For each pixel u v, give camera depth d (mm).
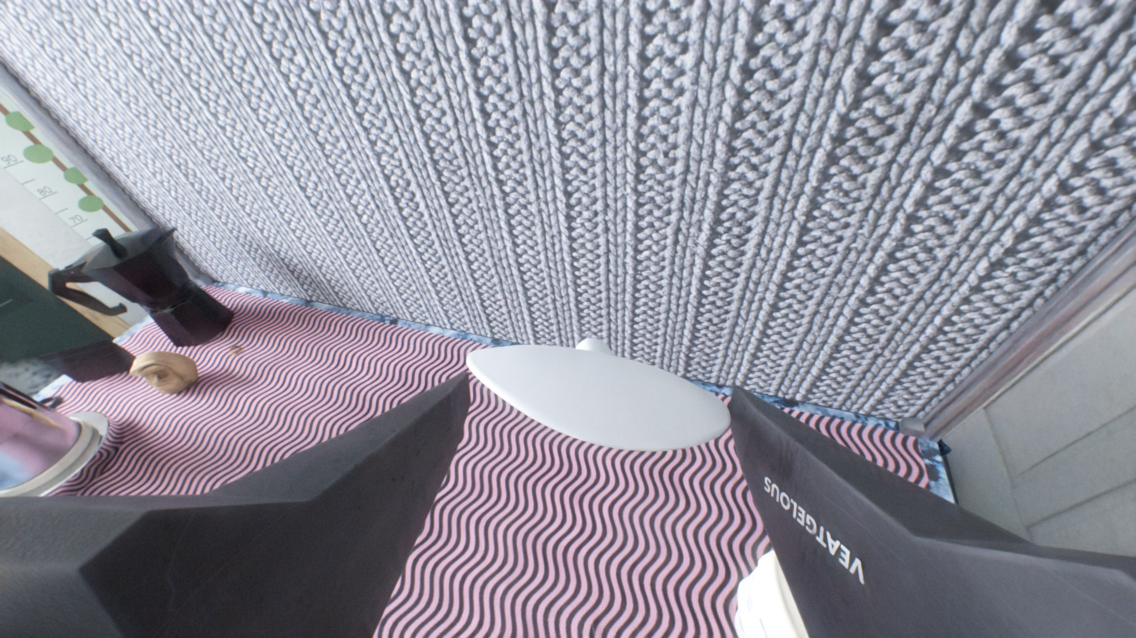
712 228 420
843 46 287
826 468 73
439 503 508
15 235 1216
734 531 460
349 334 730
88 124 624
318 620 63
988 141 300
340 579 67
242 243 732
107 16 468
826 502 73
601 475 517
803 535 79
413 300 690
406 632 419
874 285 409
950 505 63
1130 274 315
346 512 67
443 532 484
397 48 388
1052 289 359
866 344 463
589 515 484
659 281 492
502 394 92
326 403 628
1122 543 748
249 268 790
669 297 505
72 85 571
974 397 450
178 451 589
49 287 598
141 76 518
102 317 979
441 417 96
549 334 638
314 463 68
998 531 58
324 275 722
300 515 57
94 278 619
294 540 57
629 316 552
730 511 475
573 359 116
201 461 575
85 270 606
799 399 564
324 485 62
